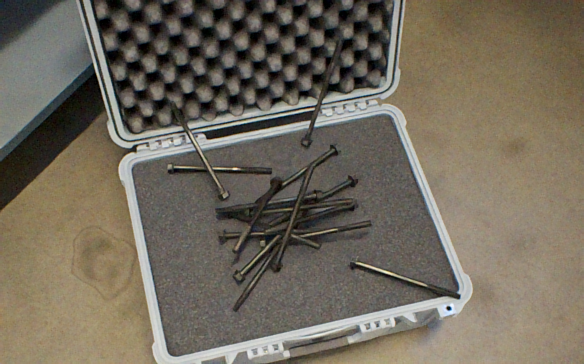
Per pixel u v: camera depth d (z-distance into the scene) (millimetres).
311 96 1086
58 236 1188
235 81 1027
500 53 1362
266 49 1013
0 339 1111
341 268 998
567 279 1161
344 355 1103
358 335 988
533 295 1149
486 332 1121
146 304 1137
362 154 1080
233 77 1031
